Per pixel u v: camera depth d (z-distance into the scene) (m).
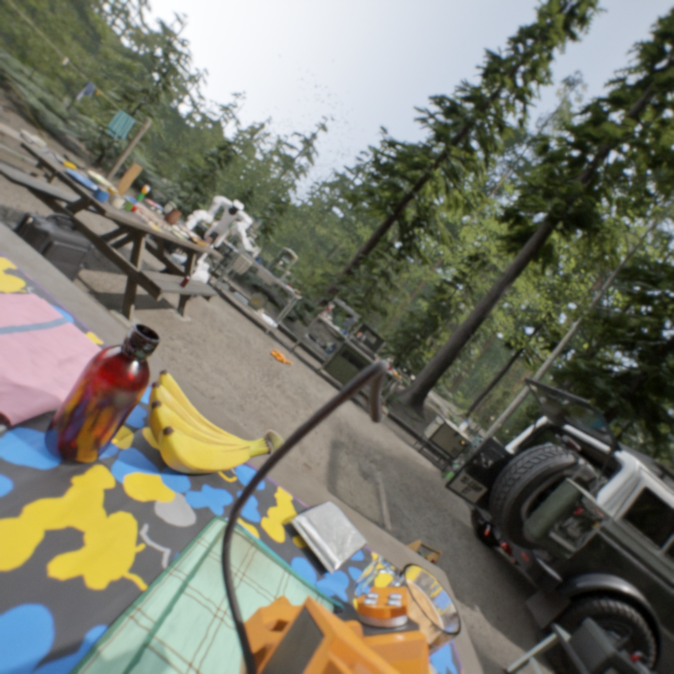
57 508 0.229
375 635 0.112
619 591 2.350
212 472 0.372
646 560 2.451
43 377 0.317
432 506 3.942
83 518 0.237
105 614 0.197
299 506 0.461
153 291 2.546
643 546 2.444
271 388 3.709
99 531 0.237
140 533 0.260
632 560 2.424
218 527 0.322
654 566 2.455
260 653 0.093
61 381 0.329
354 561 0.429
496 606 2.679
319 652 0.071
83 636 0.182
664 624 2.468
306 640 0.080
